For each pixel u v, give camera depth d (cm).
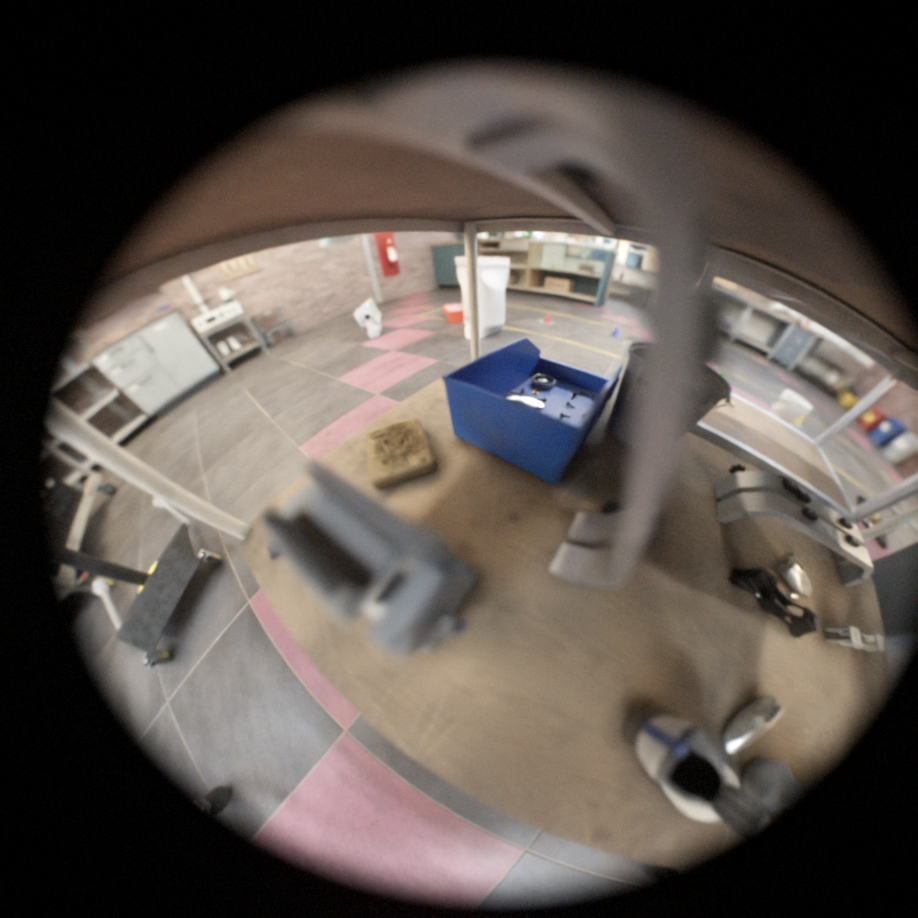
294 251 162.8
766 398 140.5
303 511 21.3
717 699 22.8
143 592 27.6
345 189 15.5
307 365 143.1
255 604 44.8
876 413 132.2
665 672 27.5
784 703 18.6
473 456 57.2
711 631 30.7
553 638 32.6
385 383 115.3
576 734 22.8
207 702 25.1
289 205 14.7
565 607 35.8
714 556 40.2
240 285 140.5
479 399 43.9
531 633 33.2
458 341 155.4
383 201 23.4
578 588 37.8
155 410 107.1
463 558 41.2
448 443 60.0
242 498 66.6
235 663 33.8
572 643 32.0
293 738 26.5
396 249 265.3
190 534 54.4
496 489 51.0
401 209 30.0
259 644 38.6
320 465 23.2
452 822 19.7
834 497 49.0
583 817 14.0
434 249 309.5
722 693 23.2
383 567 18.3
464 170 15.6
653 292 6.0
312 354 159.0
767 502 36.4
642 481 13.1
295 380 127.3
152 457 82.3
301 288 200.4
